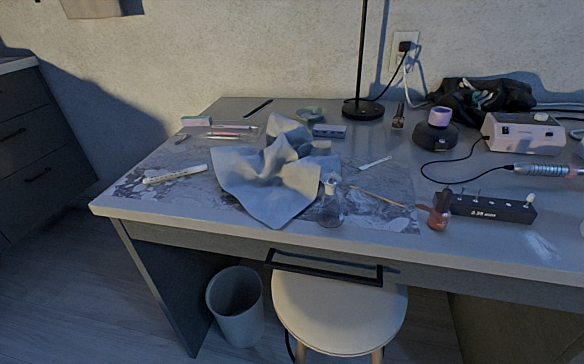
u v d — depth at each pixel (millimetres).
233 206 544
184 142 790
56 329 1145
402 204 515
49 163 1326
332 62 928
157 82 1138
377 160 643
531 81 822
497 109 769
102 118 1324
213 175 639
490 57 814
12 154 1180
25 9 1099
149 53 1074
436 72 870
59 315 1196
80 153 1472
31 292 1300
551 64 788
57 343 1098
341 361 979
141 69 1122
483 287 466
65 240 1567
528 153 618
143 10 986
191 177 638
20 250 1527
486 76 843
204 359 1014
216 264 1114
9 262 1462
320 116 865
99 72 1180
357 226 478
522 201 464
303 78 982
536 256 406
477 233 448
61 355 1060
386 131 761
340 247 467
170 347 1057
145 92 1180
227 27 948
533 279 406
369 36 859
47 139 1309
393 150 677
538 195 512
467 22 781
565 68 785
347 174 606
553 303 448
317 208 522
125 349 1062
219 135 812
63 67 1212
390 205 515
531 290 444
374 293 665
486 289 467
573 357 510
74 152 1440
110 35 1072
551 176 527
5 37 1198
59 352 1070
